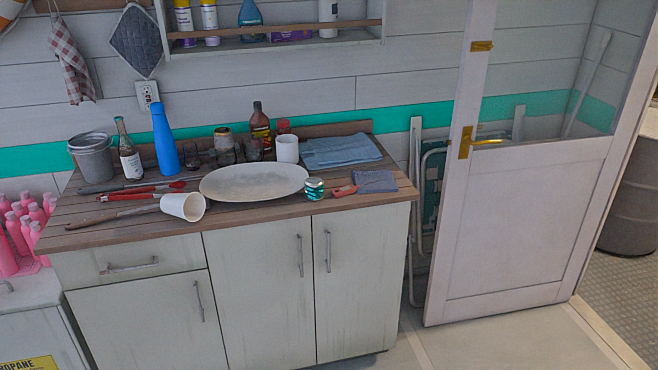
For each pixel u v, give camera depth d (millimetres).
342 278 1579
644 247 2390
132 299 1408
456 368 1862
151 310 1449
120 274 1350
